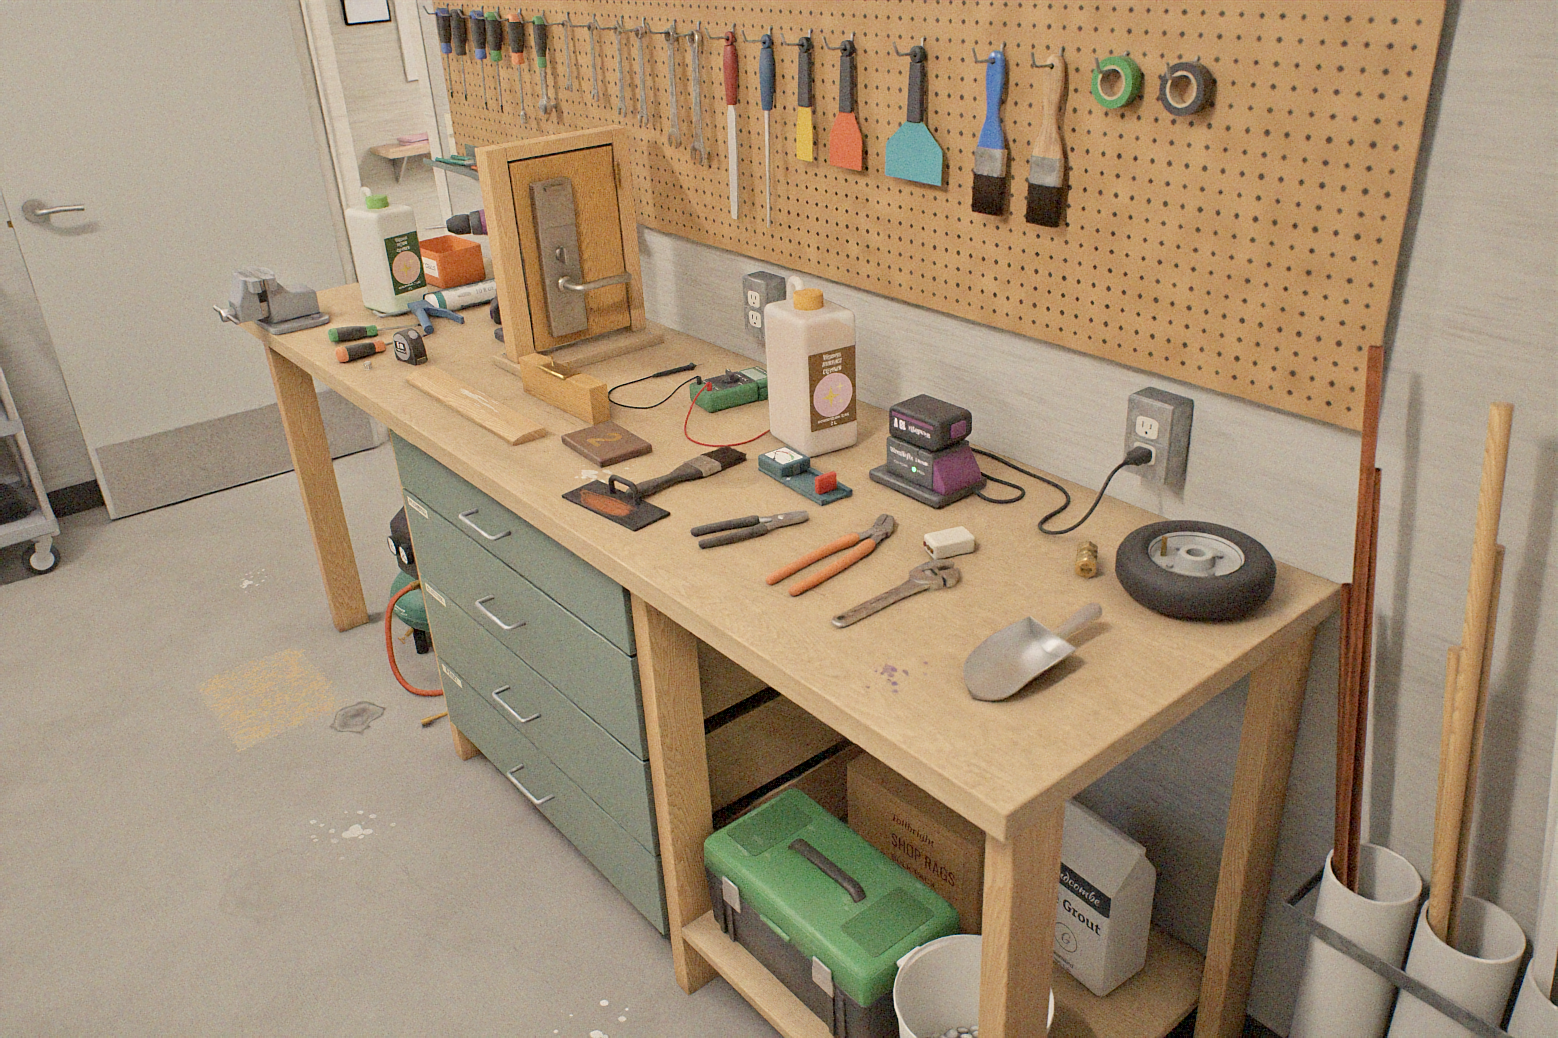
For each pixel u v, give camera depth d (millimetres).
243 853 2508
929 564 1618
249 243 3883
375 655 3158
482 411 2178
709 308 2480
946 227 1859
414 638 3136
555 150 2284
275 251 3938
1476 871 1543
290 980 2203
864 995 1736
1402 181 1315
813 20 1939
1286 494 1580
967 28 1706
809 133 1999
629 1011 2109
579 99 2558
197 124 3678
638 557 1701
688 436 2068
